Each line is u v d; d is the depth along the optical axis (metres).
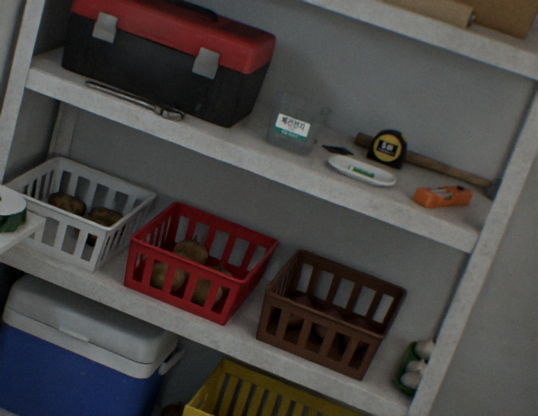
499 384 2.757
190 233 2.813
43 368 2.754
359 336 2.452
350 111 2.684
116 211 2.937
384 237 2.743
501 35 2.252
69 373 2.736
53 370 2.747
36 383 2.773
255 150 2.394
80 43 2.513
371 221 2.742
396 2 2.240
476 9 2.283
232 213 2.843
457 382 2.787
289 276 2.711
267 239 2.762
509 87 2.561
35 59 2.555
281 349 2.525
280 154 2.413
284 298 2.476
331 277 2.811
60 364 2.736
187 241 2.753
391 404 2.450
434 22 2.207
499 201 2.259
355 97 2.672
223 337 2.526
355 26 2.627
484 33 2.223
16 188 2.680
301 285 2.840
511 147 2.596
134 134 2.864
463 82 2.589
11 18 2.457
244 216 2.836
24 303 2.719
